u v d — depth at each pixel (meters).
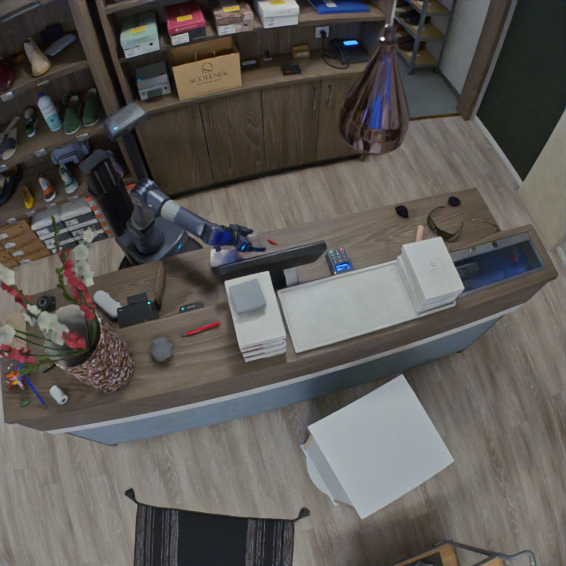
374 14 2.031
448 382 2.429
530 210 2.965
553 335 2.545
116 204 1.969
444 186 3.095
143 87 2.183
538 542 1.906
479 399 2.373
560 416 2.285
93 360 1.064
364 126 0.878
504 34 2.581
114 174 1.845
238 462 2.233
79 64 1.644
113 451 2.234
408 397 1.511
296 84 2.364
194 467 2.214
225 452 2.258
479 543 1.956
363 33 2.386
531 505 2.033
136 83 2.322
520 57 2.546
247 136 2.649
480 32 2.875
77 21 1.433
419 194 3.053
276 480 2.188
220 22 1.824
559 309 2.631
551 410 2.309
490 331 2.571
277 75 2.331
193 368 1.346
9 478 2.089
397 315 1.420
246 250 1.649
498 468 2.168
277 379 1.566
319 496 2.145
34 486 2.086
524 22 2.318
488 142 3.341
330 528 2.057
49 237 2.654
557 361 2.459
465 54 3.216
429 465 1.392
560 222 2.638
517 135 2.953
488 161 3.235
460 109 3.460
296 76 2.327
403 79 3.697
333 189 3.062
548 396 2.354
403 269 1.436
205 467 2.216
